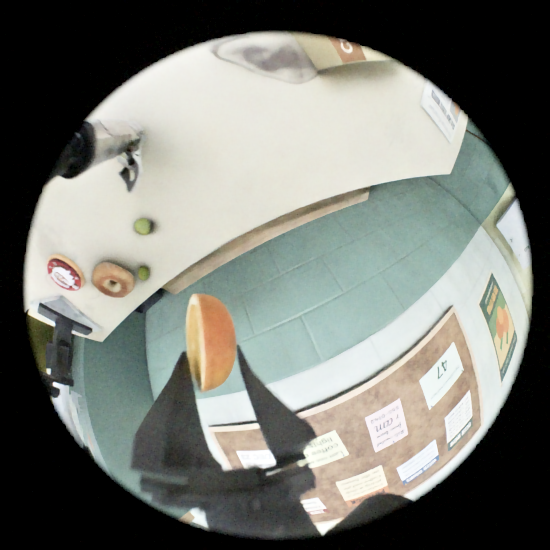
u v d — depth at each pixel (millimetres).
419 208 606
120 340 511
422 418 222
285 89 61
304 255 660
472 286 329
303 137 123
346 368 430
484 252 321
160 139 67
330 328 504
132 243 143
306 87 60
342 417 343
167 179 109
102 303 176
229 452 339
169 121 56
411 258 512
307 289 590
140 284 209
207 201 160
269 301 609
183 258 219
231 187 158
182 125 67
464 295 342
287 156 144
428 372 300
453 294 374
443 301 387
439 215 542
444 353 299
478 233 373
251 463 303
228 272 731
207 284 737
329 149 144
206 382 65
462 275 376
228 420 427
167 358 613
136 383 473
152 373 593
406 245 544
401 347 395
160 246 177
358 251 600
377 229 621
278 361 500
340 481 188
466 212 463
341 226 680
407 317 430
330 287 568
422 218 573
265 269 680
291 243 707
